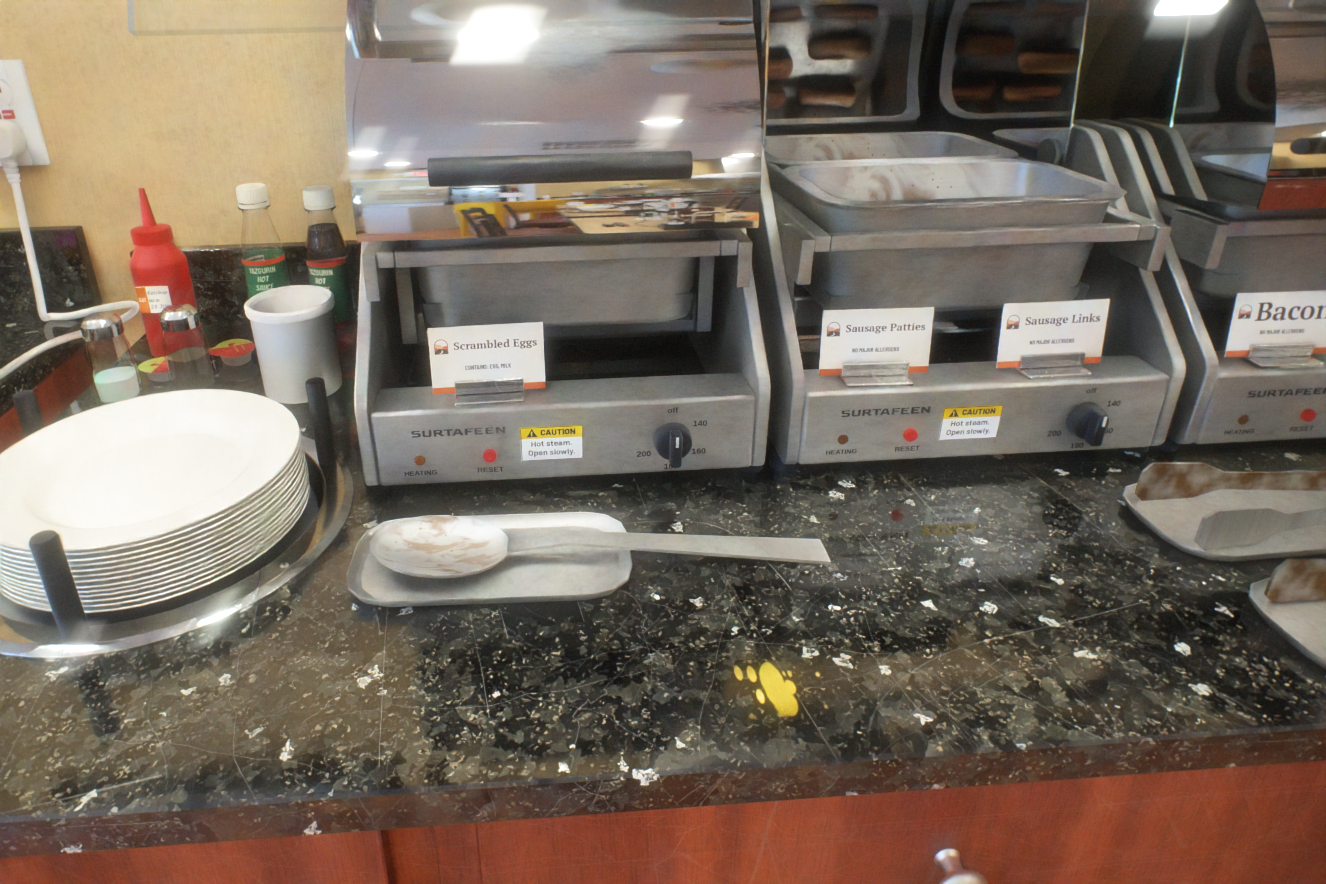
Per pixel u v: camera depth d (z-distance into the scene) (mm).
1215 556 589
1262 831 547
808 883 537
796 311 774
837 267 707
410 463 669
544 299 691
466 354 661
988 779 465
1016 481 694
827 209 693
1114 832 537
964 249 696
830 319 674
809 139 948
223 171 982
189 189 988
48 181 973
